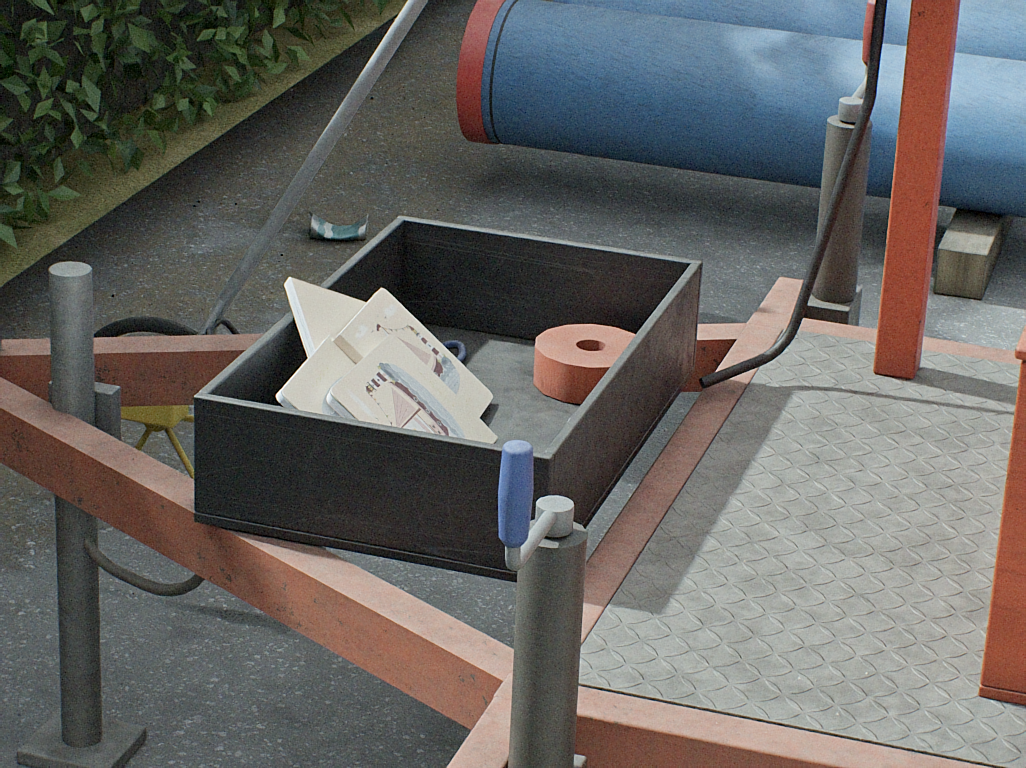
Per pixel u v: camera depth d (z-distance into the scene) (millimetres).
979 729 2388
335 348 2837
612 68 4890
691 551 2695
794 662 2489
